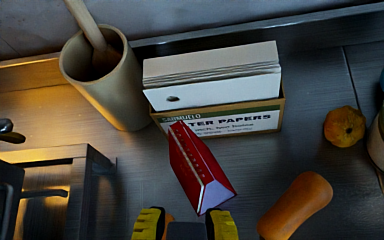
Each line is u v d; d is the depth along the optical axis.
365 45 0.628
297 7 0.591
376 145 0.498
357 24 0.580
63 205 0.616
